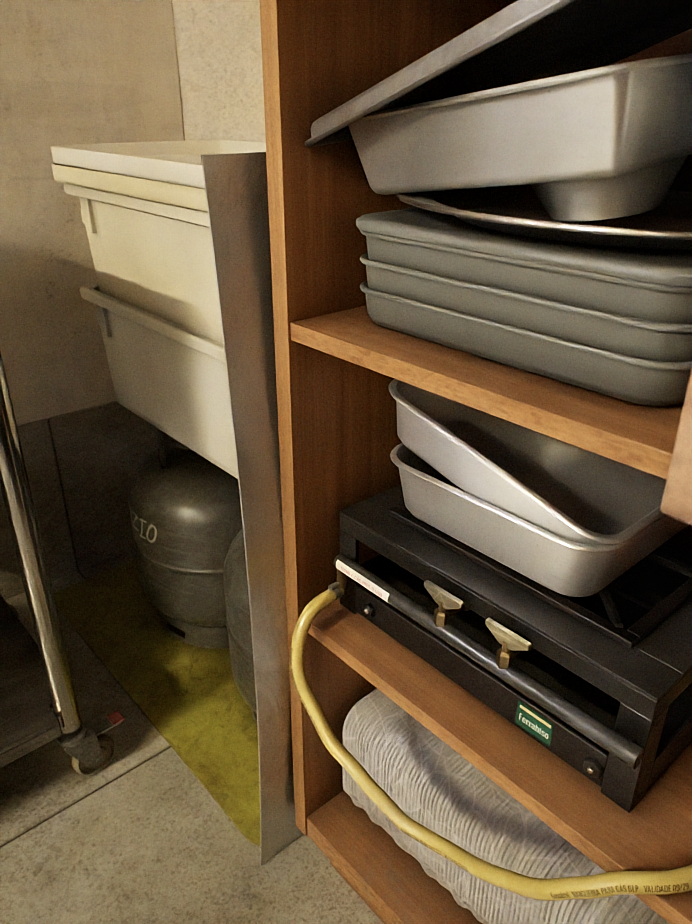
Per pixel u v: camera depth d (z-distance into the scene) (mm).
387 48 718
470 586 744
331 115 652
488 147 579
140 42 1523
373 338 703
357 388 852
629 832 650
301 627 865
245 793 1251
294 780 1077
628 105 492
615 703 770
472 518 751
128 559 1891
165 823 1204
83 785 1271
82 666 1535
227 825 1201
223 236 721
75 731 1216
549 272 557
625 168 522
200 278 1093
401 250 668
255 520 853
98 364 1700
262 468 837
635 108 498
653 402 537
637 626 676
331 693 1025
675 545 1002
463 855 733
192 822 1206
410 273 660
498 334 612
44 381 1629
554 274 555
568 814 666
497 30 499
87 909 1077
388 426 912
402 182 664
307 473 845
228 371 768
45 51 1413
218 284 732
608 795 680
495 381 597
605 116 499
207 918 1066
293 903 1085
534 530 680
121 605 1713
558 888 630
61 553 1795
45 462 1687
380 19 701
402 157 648
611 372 544
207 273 1072
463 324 638
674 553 971
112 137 1549
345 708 1061
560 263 541
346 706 1061
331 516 898
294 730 1026
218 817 1214
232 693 1461
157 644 1591
